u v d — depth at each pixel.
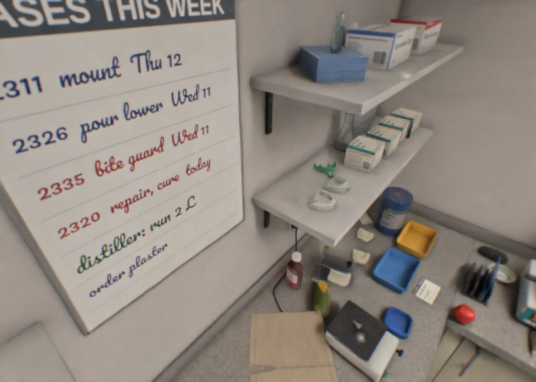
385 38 0.705
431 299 1.109
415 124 1.249
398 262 1.255
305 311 1.063
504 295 1.129
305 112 0.926
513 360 0.951
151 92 0.490
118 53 0.428
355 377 0.884
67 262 0.486
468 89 1.172
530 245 1.263
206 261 0.808
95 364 0.632
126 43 0.431
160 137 0.535
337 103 0.558
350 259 1.271
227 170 0.717
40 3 0.343
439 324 1.028
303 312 1.044
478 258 1.284
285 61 0.754
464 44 1.120
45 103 0.382
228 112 0.646
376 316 1.050
